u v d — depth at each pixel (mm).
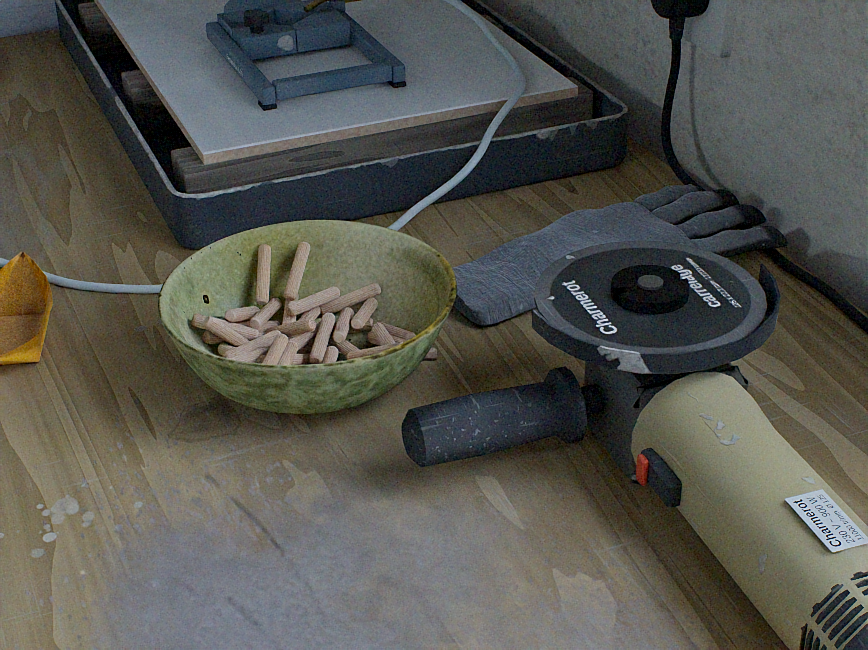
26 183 1129
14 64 1354
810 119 982
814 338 909
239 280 910
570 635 686
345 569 730
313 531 756
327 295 899
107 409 857
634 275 792
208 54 1201
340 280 923
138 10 1301
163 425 842
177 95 1125
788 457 696
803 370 878
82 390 876
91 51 1337
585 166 1115
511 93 1114
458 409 761
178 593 717
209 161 1035
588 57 1267
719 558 698
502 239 1032
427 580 721
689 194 1018
